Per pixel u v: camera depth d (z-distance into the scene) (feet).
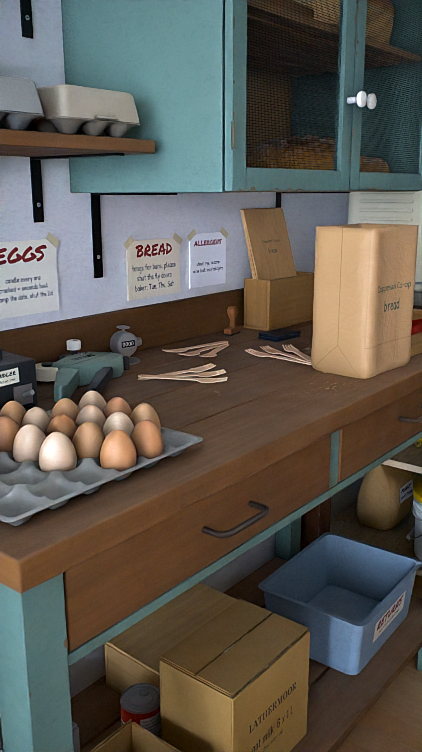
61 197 4.253
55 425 2.804
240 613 4.477
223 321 5.576
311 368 4.392
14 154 3.748
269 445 3.107
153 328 4.962
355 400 3.723
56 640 2.417
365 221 5.952
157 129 3.764
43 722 2.428
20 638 2.312
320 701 4.800
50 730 2.460
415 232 4.253
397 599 5.421
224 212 5.480
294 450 3.283
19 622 2.297
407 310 4.349
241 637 4.246
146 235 4.859
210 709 3.880
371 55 4.472
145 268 4.880
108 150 3.450
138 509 2.497
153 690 4.396
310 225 6.476
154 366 4.463
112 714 4.687
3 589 2.320
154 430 2.752
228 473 2.895
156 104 3.735
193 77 3.554
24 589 2.147
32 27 3.899
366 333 4.065
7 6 3.788
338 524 7.416
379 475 7.190
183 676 3.968
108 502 2.510
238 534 3.211
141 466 2.644
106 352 4.306
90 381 4.045
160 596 2.858
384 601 5.140
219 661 4.021
